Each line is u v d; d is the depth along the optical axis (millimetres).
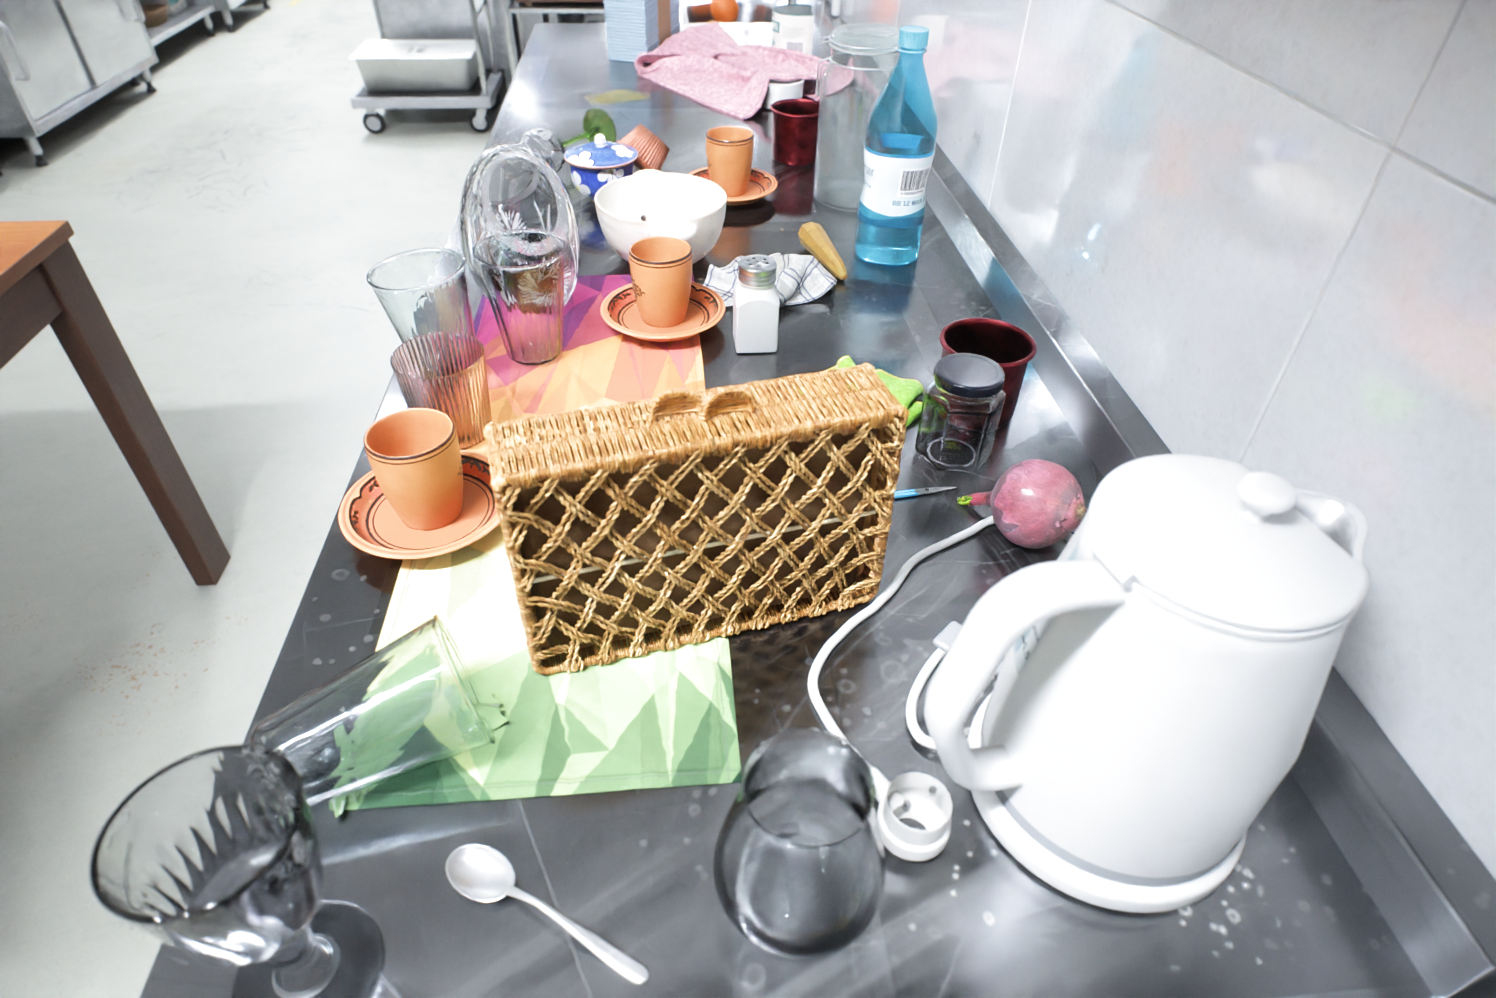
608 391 883
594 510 540
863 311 1024
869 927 483
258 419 2331
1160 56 737
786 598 637
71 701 1634
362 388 2453
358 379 2488
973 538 727
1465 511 471
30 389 2419
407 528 709
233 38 5364
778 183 1328
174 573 1892
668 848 516
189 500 1777
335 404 2391
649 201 1149
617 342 957
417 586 672
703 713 588
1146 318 777
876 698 601
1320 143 563
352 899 489
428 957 467
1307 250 578
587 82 1719
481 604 659
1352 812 514
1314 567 387
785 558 608
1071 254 915
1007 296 1001
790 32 1775
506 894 486
